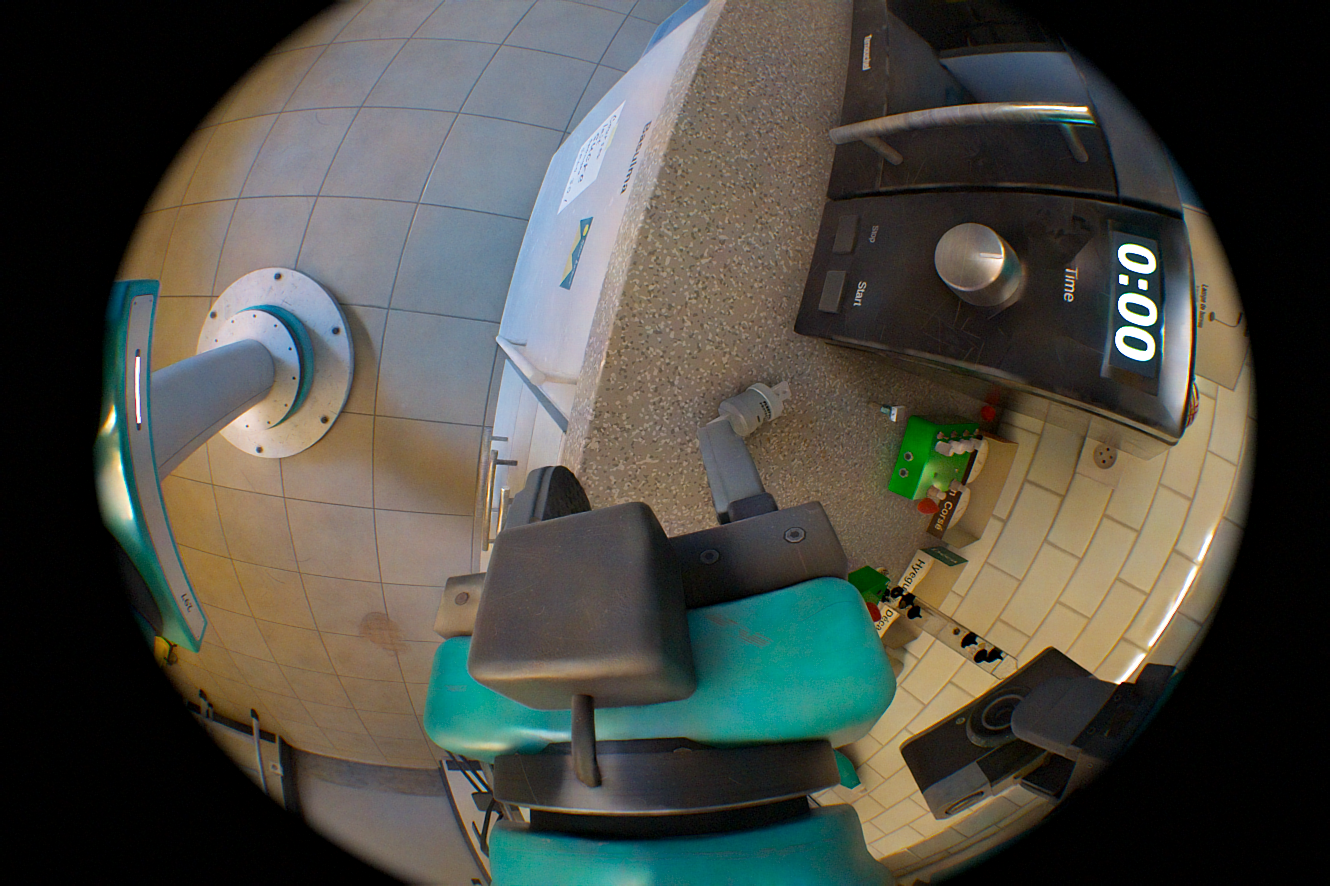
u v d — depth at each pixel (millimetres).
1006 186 146
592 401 258
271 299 678
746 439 319
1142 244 81
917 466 398
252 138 448
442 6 515
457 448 1080
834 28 222
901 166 203
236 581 792
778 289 289
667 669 51
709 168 237
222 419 446
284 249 680
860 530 437
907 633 568
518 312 743
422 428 1019
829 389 342
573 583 63
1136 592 275
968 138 157
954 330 182
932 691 529
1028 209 136
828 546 80
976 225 148
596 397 258
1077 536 398
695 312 268
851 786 519
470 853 835
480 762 1431
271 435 773
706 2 531
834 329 253
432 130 750
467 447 1092
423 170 790
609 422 267
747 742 52
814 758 51
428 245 876
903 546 508
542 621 58
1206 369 128
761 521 91
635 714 59
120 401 113
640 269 243
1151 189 64
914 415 407
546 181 840
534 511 126
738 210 256
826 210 261
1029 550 465
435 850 752
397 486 1028
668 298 256
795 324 284
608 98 511
